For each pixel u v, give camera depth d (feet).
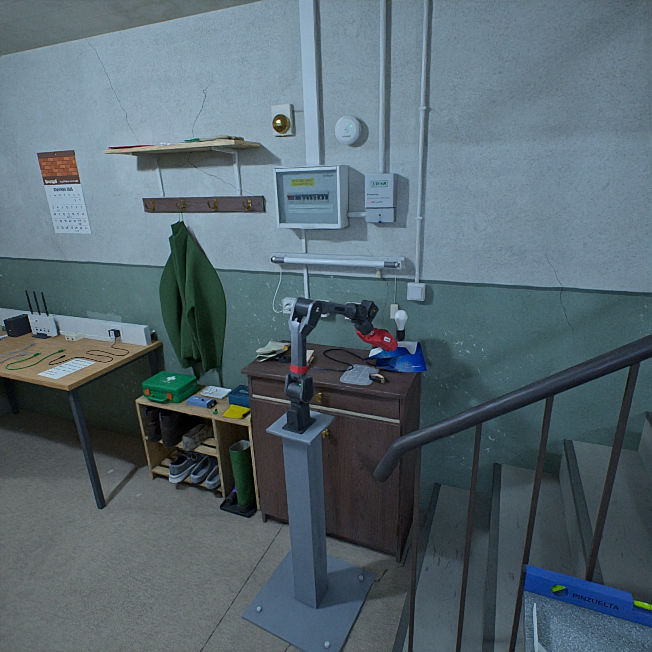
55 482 8.127
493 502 5.618
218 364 7.780
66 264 8.568
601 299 5.202
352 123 5.516
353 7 5.219
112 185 7.494
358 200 5.942
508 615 4.180
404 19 5.058
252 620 5.405
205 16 5.939
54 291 8.964
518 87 4.848
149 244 7.599
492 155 5.157
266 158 6.258
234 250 6.967
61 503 7.580
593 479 5.106
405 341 5.905
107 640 5.266
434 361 6.267
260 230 6.670
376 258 5.988
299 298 4.613
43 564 6.361
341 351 6.561
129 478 8.169
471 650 4.452
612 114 4.610
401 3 5.019
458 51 4.956
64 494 7.800
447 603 4.949
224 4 5.672
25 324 8.808
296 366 4.579
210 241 7.088
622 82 4.496
